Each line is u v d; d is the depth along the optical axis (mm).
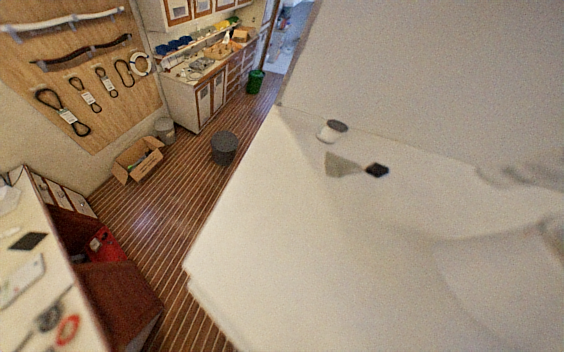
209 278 512
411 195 661
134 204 1505
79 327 519
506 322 378
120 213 1453
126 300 781
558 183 625
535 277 338
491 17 501
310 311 450
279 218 627
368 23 665
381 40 672
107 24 1118
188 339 918
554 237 399
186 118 1985
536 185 662
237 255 551
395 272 498
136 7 1251
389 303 453
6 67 814
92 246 1244
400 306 448
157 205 1486
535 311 338
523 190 651
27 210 811
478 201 631
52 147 1150
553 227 353
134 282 971
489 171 443
